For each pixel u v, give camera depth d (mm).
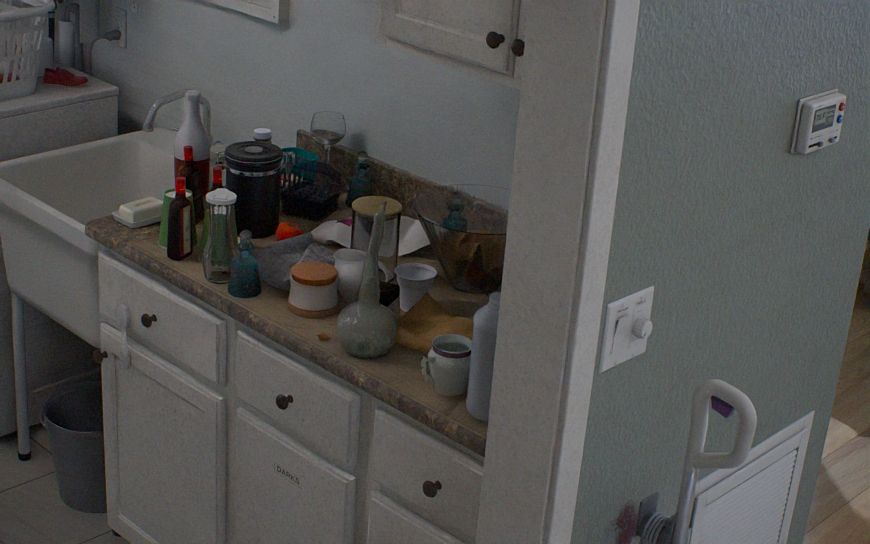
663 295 2210
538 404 2117
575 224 1981
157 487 3226
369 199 2937
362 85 3337
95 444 3588
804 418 2759
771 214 2385
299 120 3531
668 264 2190
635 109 1986
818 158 2446
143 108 4007
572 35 1902
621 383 2206
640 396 2263
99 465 3623
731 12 2087
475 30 2611
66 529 3619
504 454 2196
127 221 3117
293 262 2899
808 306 2612
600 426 2203
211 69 3737
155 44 3892
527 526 2198
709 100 2121
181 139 3147
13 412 3973
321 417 2704
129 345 3151
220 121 3763
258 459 2891
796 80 2298
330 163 3457
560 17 1909
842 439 4345
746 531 2724
